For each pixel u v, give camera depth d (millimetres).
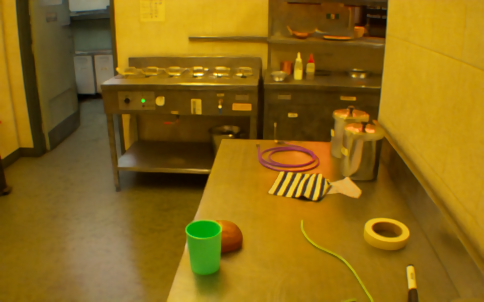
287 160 1450
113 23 3249
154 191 3130
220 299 778
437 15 965
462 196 830
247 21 3159
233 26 3185
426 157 1063
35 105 3691
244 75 2949
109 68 5774
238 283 825
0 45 3334
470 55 793
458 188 853
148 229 2614
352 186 1227
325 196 1188
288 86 2730
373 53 3154
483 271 667
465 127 826
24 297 1931
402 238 922
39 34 3588
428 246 926
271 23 2831
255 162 1434
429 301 743
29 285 2026
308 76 2828
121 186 3209
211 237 813
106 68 5777
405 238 921
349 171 1288
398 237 926
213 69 3250
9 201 2929
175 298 779
